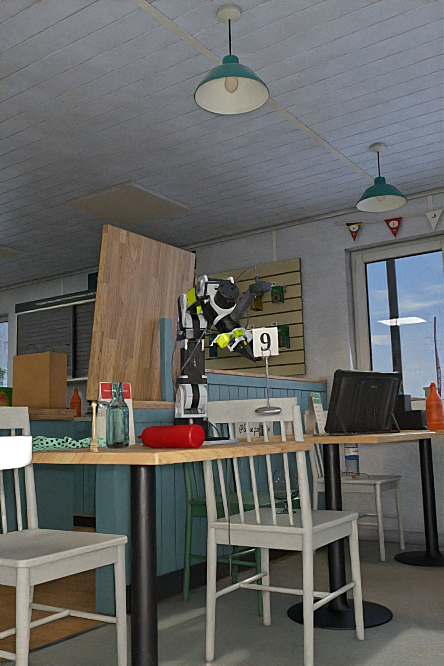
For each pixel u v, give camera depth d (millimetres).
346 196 4468
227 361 5180
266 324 5007
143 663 1682
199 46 2659
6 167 3833
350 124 3394
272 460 3962
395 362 4635
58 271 6348
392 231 4483
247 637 2439
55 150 3613
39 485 3664
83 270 6262
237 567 3282
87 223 4901
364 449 4476
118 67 2802
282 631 2499
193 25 2524
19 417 2296
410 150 3739
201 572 3267
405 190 4383
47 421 3757
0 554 1789
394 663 2136
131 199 4315
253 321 5077
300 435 2118
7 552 1816
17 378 3995
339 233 4751
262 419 2176
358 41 2659
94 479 5267
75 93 3008
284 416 2144
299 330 4836
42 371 3883
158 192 4280
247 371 5062
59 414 3836
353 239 4635
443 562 3582
